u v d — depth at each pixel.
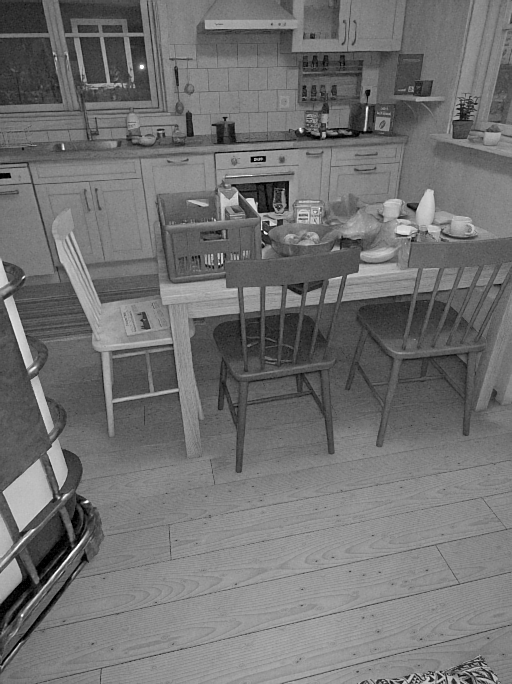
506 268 1.725
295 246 1.586
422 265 1.453
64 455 1.426
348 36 3.164
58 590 1.397
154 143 3.110
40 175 2.980
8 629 1.208
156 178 3.137
